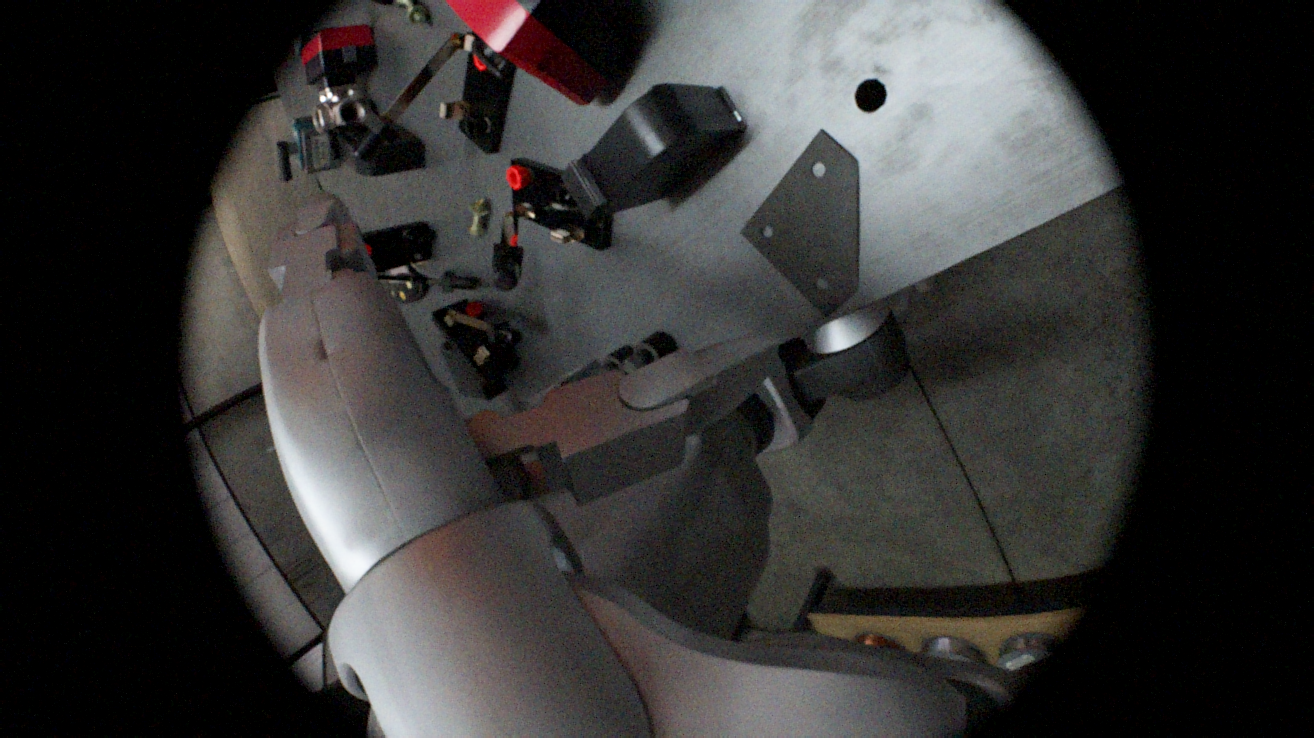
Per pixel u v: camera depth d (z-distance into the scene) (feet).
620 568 0.715
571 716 0.171
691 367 0.407
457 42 0.959
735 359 0.421
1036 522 3.392
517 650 0.189
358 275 0.345
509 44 0.620
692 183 0.885
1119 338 2.503
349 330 0.299
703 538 0.863
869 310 1.340
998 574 3.817
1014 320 2.915
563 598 0.219
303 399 0.260
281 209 12.898
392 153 1.313
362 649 0.191
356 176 1.810
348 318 0.307
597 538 0.754
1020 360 2.997
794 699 0.183
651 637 0.215
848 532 4.730
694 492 0.890
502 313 1.547
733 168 0.820
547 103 1.007
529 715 0.168
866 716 0.171
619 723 0.175
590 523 0.790
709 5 0.702
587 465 0.355
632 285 1.112
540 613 0.207
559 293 1.303
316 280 0.350
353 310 0.313
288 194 11.711
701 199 0.889
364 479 0.252
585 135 0.986
